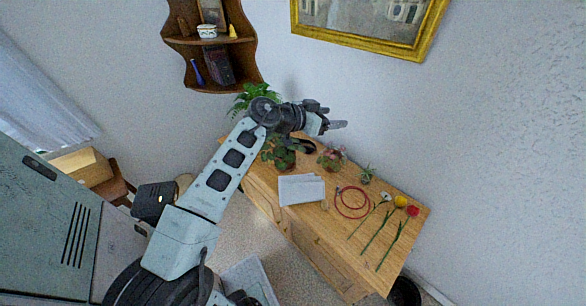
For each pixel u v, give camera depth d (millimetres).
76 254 344
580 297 635
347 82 843
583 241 553
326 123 446
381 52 634
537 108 481
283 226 1262
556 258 625
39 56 850
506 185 617
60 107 956
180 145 1529
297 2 773
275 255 1395
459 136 640
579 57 401
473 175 673
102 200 480
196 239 251
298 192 808
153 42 1102
